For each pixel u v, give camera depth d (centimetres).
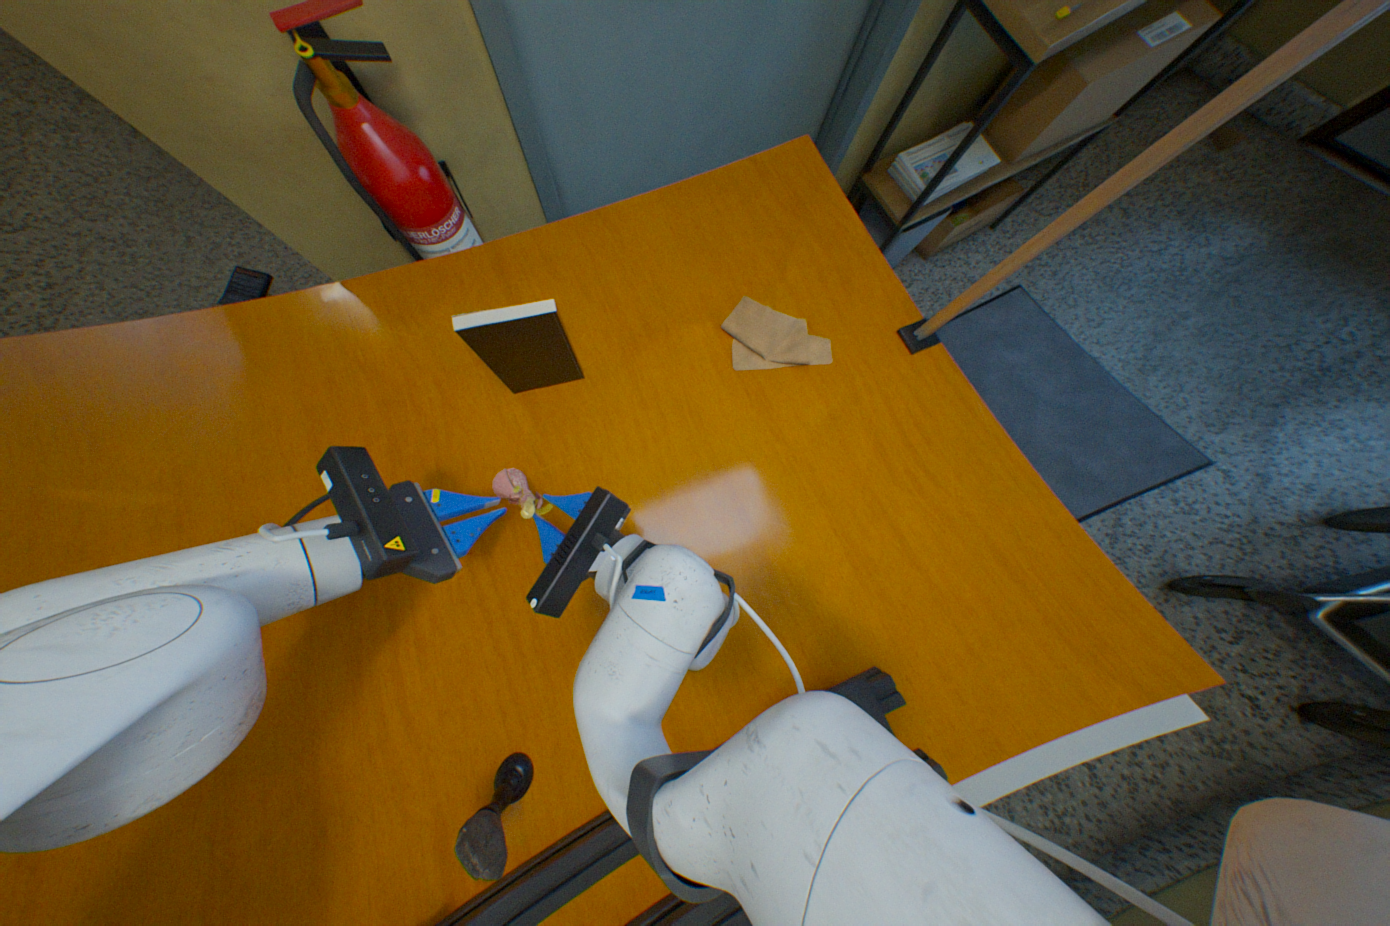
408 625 60.1
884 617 61.5
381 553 29.4
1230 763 138.5
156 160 189.7
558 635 59.9
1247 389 170.9
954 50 126.6
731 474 67.1
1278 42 197.5
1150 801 135.0
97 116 193.4
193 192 186.7
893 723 57.9
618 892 52.7
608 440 68.3
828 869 11.6
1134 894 17.9
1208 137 201.8
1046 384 170.3
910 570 63.4
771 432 69.2
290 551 31.0
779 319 68.4
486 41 72.5
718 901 49.4
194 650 21.7
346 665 58.7
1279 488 160.9
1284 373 172.6
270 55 66.4
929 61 119.5
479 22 70.5
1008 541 65.0
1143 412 167.4
